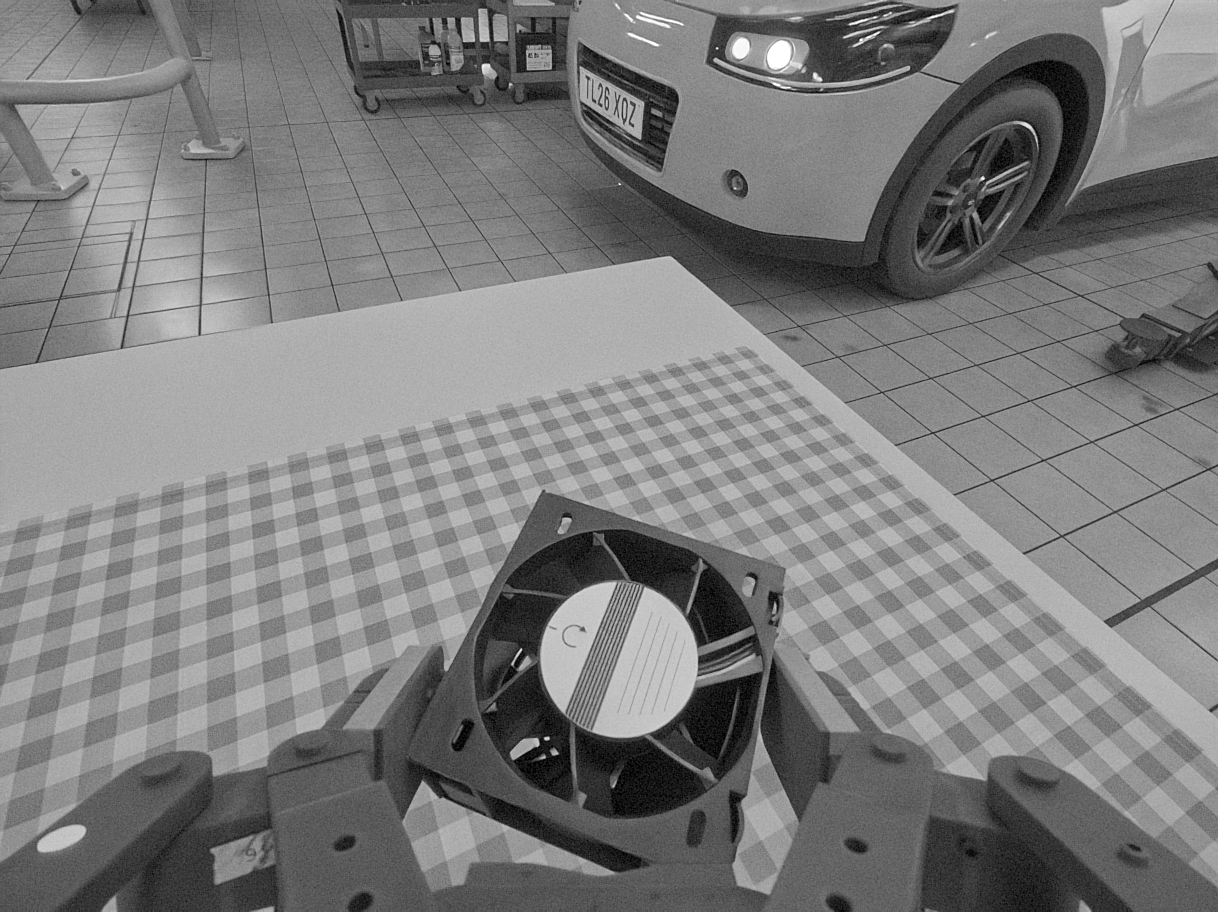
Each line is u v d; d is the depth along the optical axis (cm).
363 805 7.1
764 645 12.8
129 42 462.0
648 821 10.6
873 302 219.6
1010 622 37.5
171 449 44.8
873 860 6.4
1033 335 208.2
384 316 59.8
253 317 190.7
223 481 42.6
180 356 53.3
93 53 430.7
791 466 46.9
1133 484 155.2
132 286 200.7
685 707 12.0
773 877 27.1
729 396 53.0
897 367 189.2
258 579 36.9
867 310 215.1
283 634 34.4
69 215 237.2
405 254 227.9
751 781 30.0
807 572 39.5
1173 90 205.2
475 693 11.9
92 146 294.3
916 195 183.9
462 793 12.6
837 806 7.2
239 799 8.7
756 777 30.1
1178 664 117.8
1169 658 118.7
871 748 9.3
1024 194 206.4
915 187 182.4
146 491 41.6
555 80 385.8
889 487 45.7
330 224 243.7
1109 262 256.6
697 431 49.3
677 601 14.2
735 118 171.6
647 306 64.0
